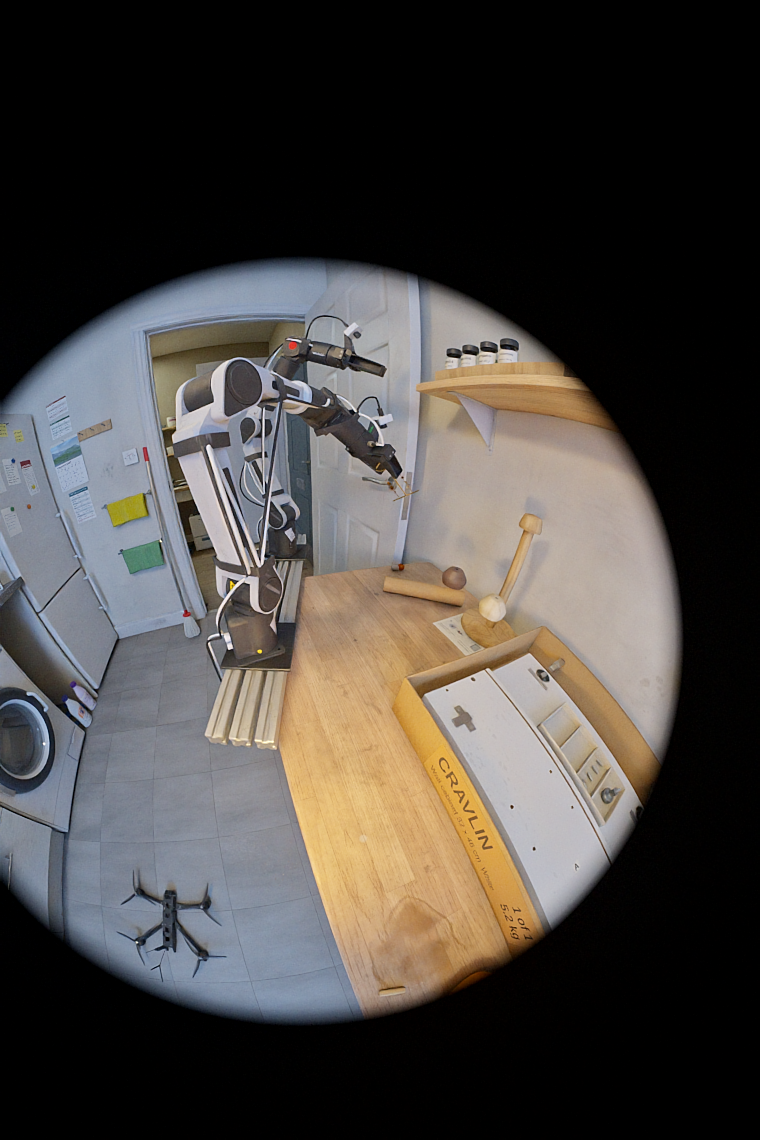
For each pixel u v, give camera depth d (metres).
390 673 0.454
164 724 1.196
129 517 1.187
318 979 0.373
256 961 0.429
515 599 0.513
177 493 2.350
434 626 0.548
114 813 0.816
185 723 1.204
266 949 0.469
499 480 0.445
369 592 0.661
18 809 0.472
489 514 0.518
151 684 1.401
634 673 0.215
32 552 0.809
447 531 0.698
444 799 0.267
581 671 0.318
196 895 0.610
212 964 0.401
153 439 0.989
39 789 0.628
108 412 0.789
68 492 0.979
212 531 0.301
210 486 0.238
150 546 1.359
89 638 1.313
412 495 0.804
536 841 0.157
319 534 1.556
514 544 0.472
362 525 1.025
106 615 1.601
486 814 0.189
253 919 0.559
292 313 0.656
